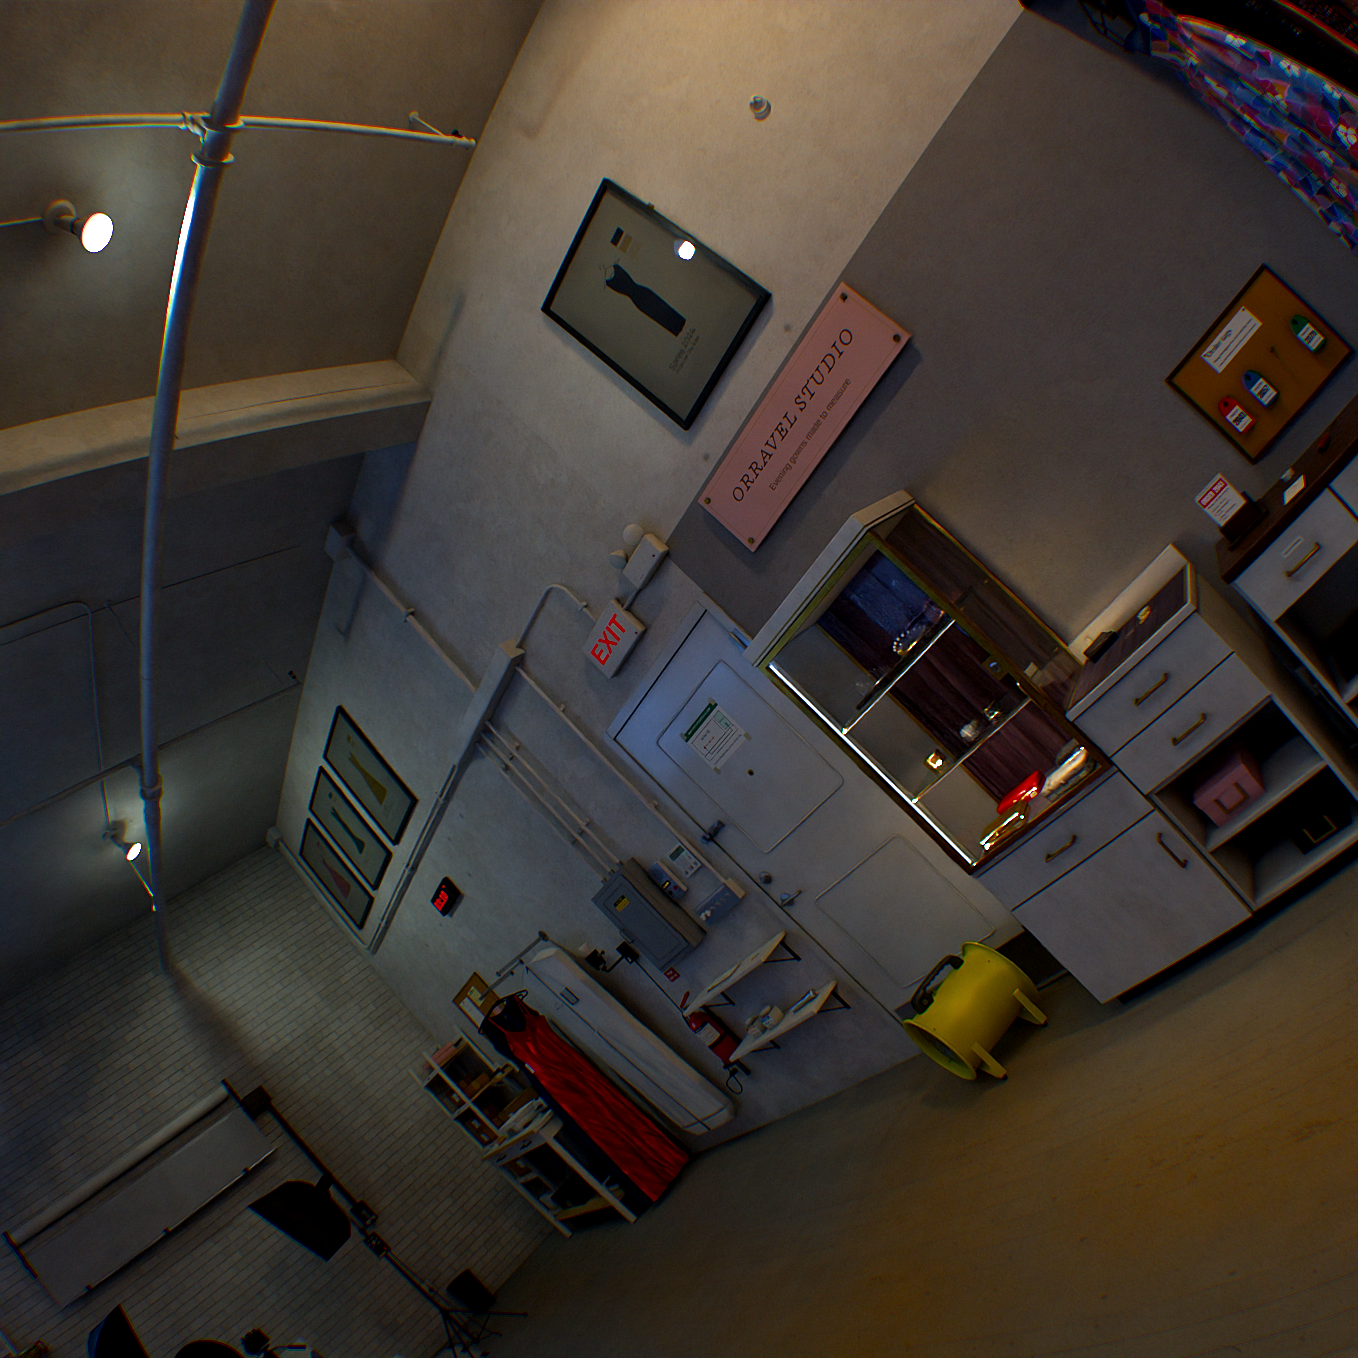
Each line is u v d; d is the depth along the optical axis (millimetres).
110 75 1659
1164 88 1750
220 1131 4854
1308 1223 1055
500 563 3852
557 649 3840
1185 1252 1278
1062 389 2274
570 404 3299
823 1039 3816
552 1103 4610
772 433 2832
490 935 5154
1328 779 1932
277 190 2521
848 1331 1967
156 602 2940
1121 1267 1398
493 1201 5661
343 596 4714
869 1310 1998
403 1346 4514
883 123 2237
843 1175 3004
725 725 3447
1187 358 2016
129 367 2576
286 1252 4606
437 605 4228
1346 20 1088
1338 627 2009
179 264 1998
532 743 4186
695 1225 3703
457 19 2452
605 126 2738
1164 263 1967
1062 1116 2157
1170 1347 1068
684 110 2558
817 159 2396
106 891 4997
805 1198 3073
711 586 3242
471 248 3285
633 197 2774
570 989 4475
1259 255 1802
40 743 3512
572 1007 4550
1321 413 1862
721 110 2490
